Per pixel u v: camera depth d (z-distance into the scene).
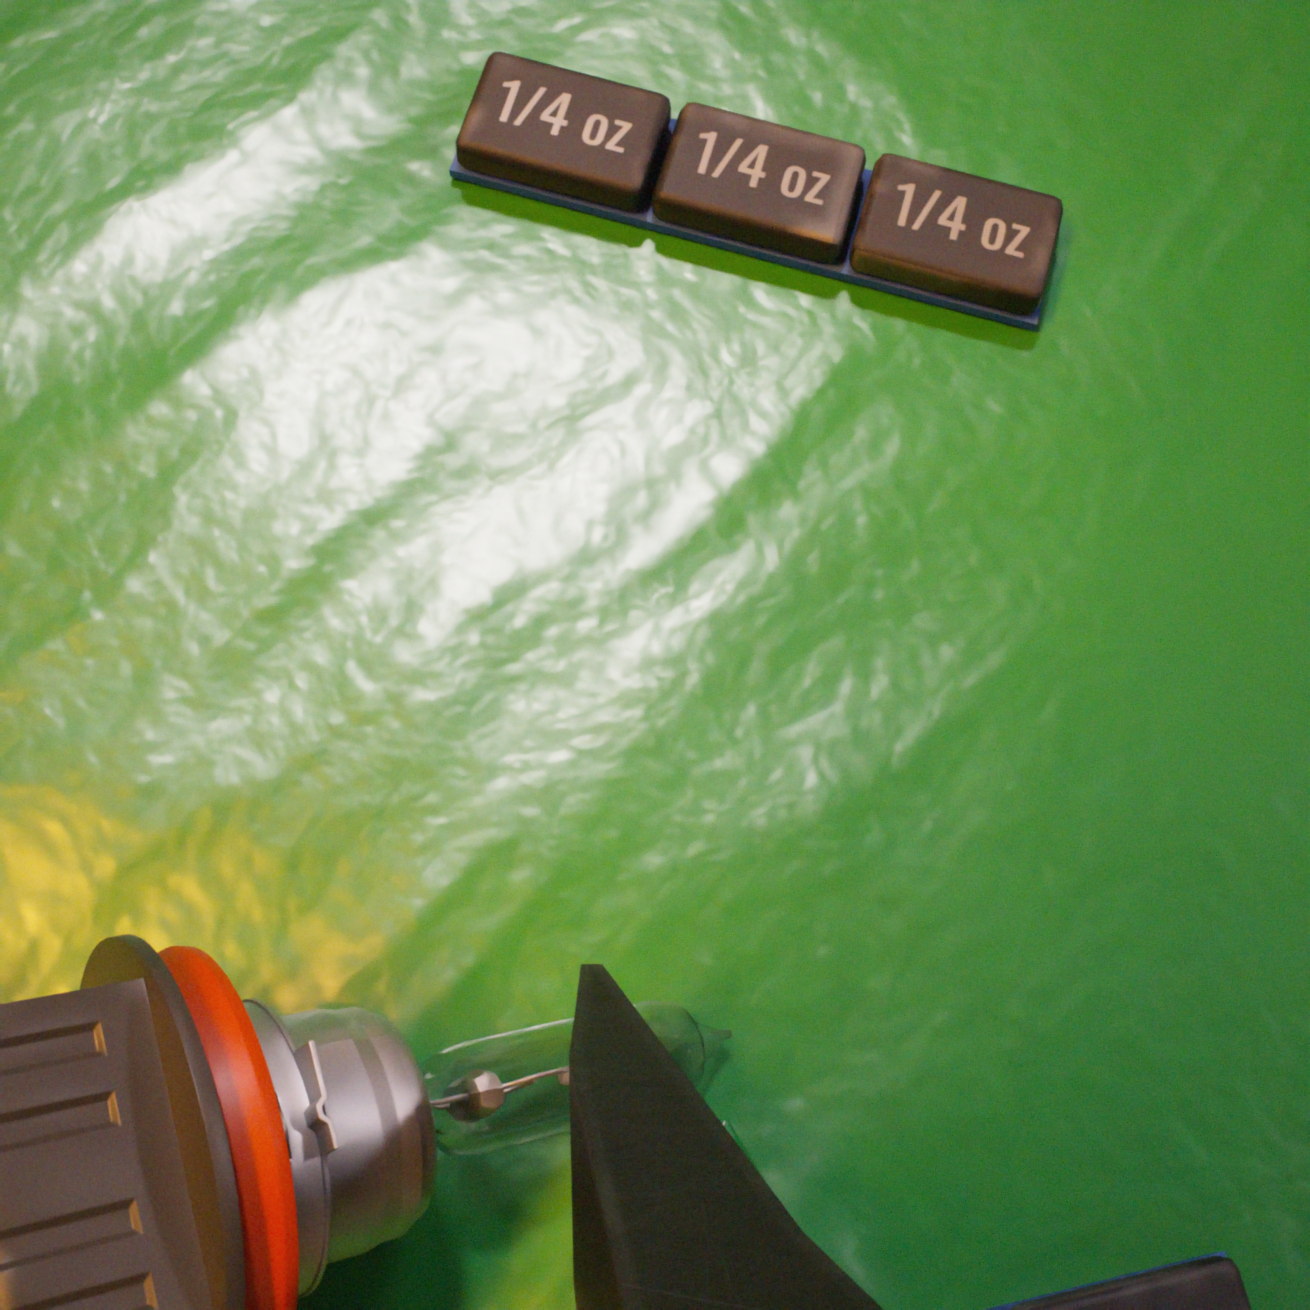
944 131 0.170
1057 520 0.157
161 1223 0.104
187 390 0.157
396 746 0.147
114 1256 0.102
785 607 0.153
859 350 0.162
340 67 0.169
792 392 0.160
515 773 0.147
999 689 0.152
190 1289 0.103
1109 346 0.163
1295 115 0.173
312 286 0.161
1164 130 0.172
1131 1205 0.138
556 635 0.151
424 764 0.147
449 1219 0.135
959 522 0.157
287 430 0.156
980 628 0.154
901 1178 0.138
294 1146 0.109
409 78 0.169
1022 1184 0.138
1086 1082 0.141
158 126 0.166
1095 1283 0.134
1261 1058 0.143
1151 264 0.167
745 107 0.170
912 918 0.145
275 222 0.163
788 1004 0.142
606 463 0.157
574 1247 0.112
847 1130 0.139
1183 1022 0.143
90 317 0.159
